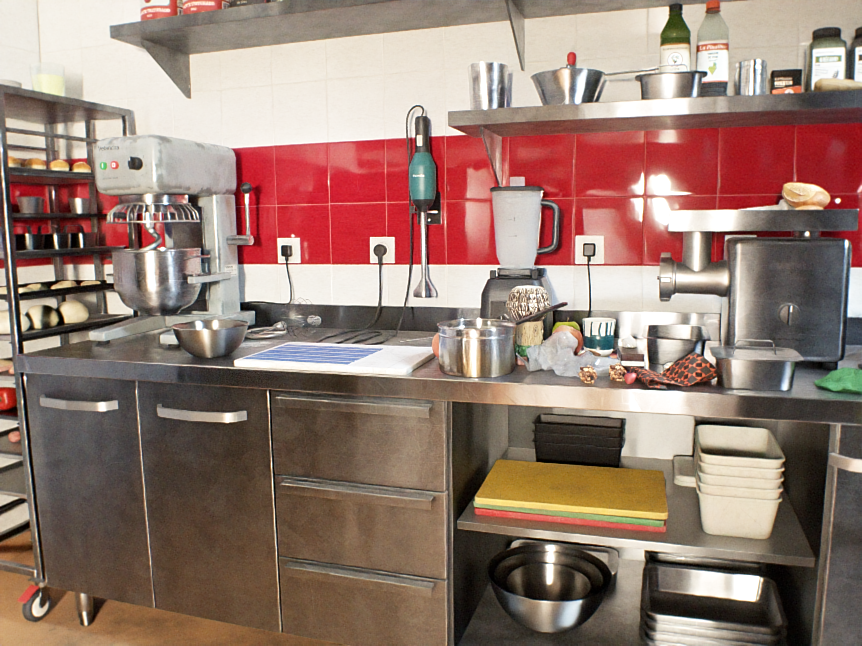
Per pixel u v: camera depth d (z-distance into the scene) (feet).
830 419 4.489
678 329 6.318
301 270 8.051
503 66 6.449
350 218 7.785
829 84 5.478
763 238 5.395
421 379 5.313
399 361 5.700
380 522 5.655
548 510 5.583
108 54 8.462
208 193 7.397
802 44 6.231
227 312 7.795
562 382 5.086
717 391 4.734
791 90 5.961
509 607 5.892
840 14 6.102
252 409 5.877
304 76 7.725
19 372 6.914
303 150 7.846
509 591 6.104
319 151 7.789
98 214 7.959
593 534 5.342
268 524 5.984
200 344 6.077
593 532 5.377
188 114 8.230
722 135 6.538
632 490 5.812
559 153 7.015
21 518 8.742
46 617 7.267
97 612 7.379
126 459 6.362
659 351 5.645
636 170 6.816
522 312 5.910
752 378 4.743
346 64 7.561
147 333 7.774
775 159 6.429
